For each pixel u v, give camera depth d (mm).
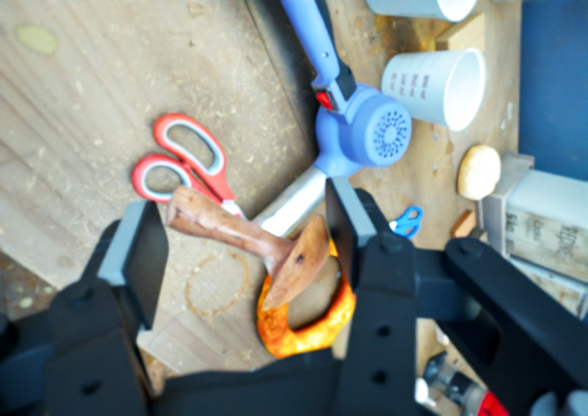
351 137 354
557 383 67
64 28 241
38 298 1045
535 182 758
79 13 244
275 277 110
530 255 811
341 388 57
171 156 315
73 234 282
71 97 255
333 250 459
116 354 63
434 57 423
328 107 352
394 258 90
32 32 231
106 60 262
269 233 128
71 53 248
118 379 60
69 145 263
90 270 96
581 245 696
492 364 83
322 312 536
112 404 56
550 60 728
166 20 280
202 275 374
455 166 678
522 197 743
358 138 349
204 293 383
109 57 263
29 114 243
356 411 54
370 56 440
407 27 469
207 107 323
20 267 992
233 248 391
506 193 743
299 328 510
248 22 325
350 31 408
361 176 499
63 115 255
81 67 254
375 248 93
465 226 758
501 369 80
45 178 259
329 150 382
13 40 226
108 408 56
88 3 246
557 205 704
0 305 770
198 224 120
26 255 266
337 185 122
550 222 710
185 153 309
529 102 816
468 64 450
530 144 885
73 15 242
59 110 253
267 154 383
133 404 56
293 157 408
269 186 397
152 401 63
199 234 122
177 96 303
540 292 79
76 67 252
